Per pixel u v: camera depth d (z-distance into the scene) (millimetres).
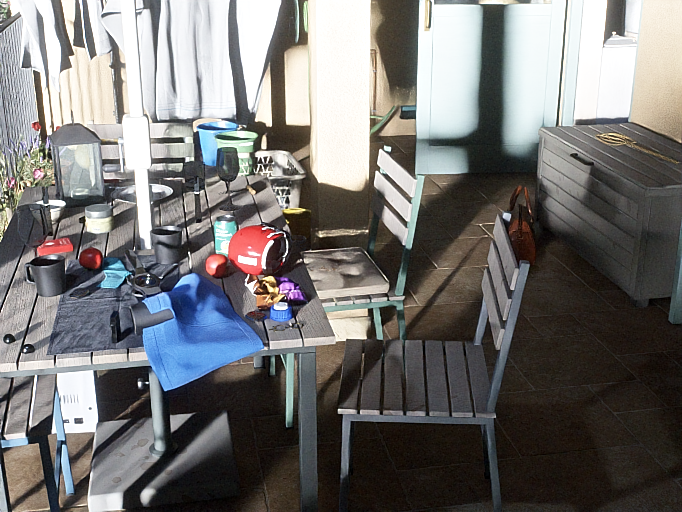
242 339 2089
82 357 2022
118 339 2088
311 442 2261
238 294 2349
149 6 3995
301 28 6543
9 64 5643
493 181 6023
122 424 3068
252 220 2907
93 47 4567
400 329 3119
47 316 2224
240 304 2290
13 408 2383
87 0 4408
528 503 2762
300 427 2245
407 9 6921
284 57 6873
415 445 3062
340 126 3500
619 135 4755
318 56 3394
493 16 5840
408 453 3017
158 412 2850
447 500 2777
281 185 5186
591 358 3651
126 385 3451
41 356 2025
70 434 3129
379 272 3178
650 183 3943
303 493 2308
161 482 2758
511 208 4565
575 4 5871
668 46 4783
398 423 3193
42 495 2804
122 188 3174
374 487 2839
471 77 5965
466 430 3149
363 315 3790
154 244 2531
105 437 2993
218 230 2542
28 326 2189
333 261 3274
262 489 2831
